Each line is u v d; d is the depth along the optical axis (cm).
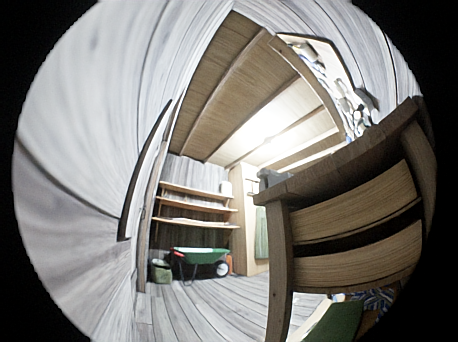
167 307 61.1
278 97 116.7
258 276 164.1
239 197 254.1
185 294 95.7
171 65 24.2
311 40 24.1
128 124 16.9
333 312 15.9
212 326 44.1
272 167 304.8
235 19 48.9
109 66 5.3
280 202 36.6
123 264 23.1
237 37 66.2
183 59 32.4
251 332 35.3
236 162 280.3
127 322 9.8
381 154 14.1
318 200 44.3
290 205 46.3
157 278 110.0
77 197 7.0
